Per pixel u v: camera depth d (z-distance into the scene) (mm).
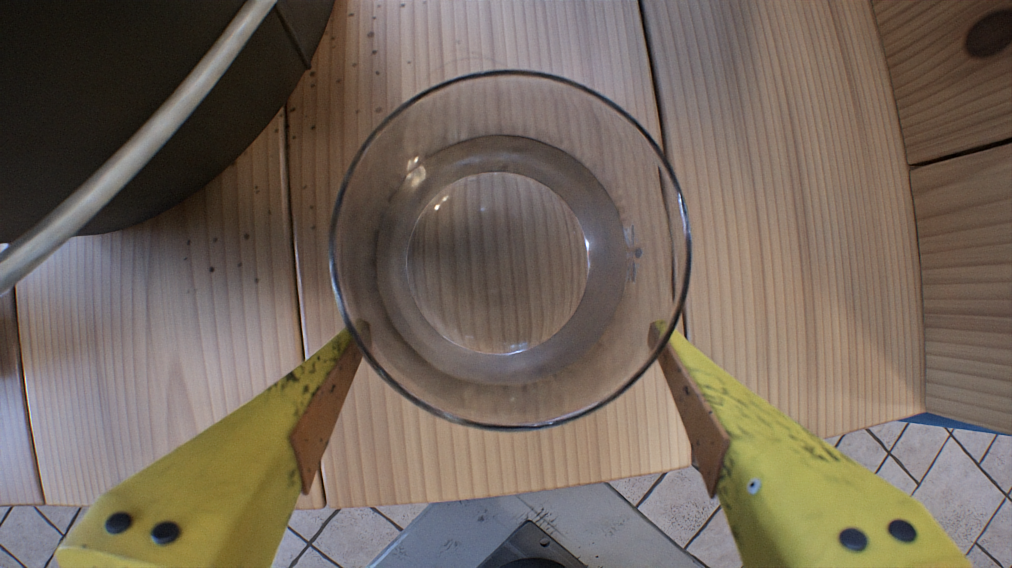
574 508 301
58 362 205
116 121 111
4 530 1020
